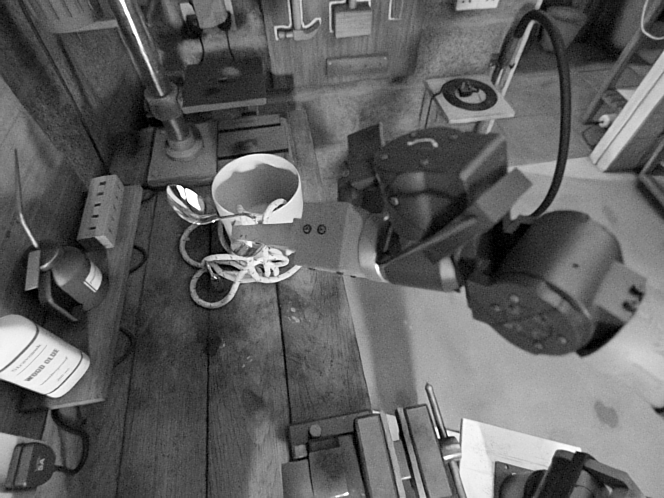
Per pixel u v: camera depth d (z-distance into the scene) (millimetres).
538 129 2318
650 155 2033
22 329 380
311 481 442
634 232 1829
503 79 1455
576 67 2762
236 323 629
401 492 383
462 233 199
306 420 539
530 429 1310
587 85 2616
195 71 754
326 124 1486
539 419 1329
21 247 500
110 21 796
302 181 828
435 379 1419
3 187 482
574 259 190
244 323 629
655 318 175
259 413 545
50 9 537
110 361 492
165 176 796
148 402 554
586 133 2294
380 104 1454
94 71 895
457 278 254
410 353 1481
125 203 654
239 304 650
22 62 635
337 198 1864
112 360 498
